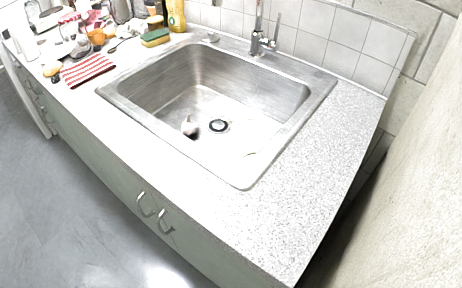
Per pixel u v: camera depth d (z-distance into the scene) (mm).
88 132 571
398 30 508
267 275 363
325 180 464
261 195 443
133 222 1358
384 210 413
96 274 1147
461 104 252
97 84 670
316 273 741
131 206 1131
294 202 433
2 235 1221
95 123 561
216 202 432
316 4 605
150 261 1216
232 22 820
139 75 724
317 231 397
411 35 493
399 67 563
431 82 490
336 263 552
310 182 461
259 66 735
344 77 692
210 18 866
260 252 375
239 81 819
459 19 380
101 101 616
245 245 383
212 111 847
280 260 366
